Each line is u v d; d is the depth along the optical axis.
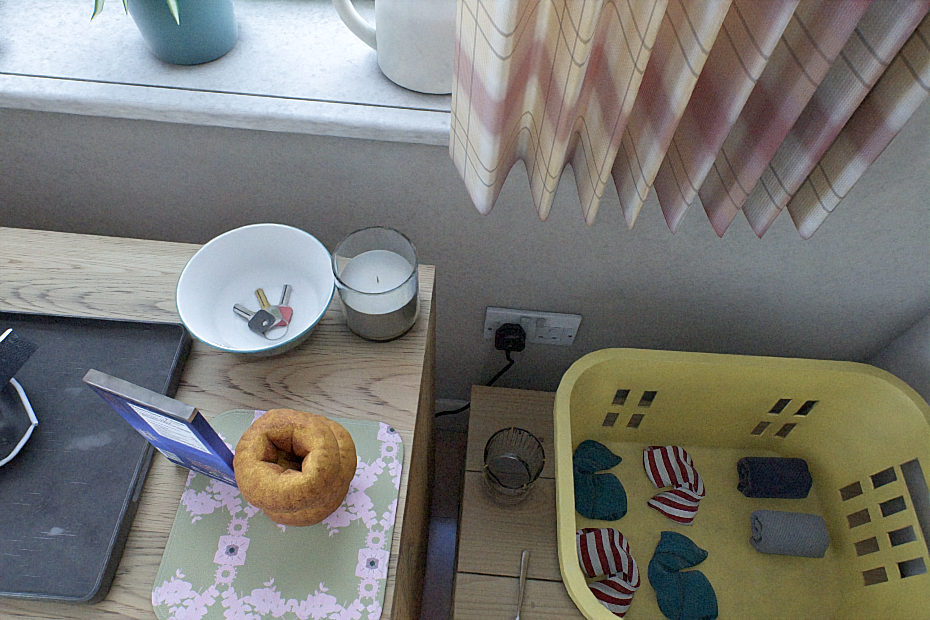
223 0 0.641
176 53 0.655
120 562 0.515
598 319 0.967
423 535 1.001
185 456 0.506
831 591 0.845
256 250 0.641
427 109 0.652
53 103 0.647
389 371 0.616
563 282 0.892
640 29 0.447
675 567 0.841
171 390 0.583
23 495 0.534
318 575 0.512
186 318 0.571
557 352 1.065
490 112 0.510
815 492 0.916
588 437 0.930
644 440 0.940
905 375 0.917
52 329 0.620
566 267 0.862
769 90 0.507
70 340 0.614
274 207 0.805
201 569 0.511
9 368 0.501
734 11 0.471
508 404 0.976
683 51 0.470
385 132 0.643
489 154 0.547
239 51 0.688
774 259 0.811
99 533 0.520
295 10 0.732
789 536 0.829
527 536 0.872
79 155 0.753
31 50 0.676
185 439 0.452
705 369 0.786
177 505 0.540
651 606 0.826
